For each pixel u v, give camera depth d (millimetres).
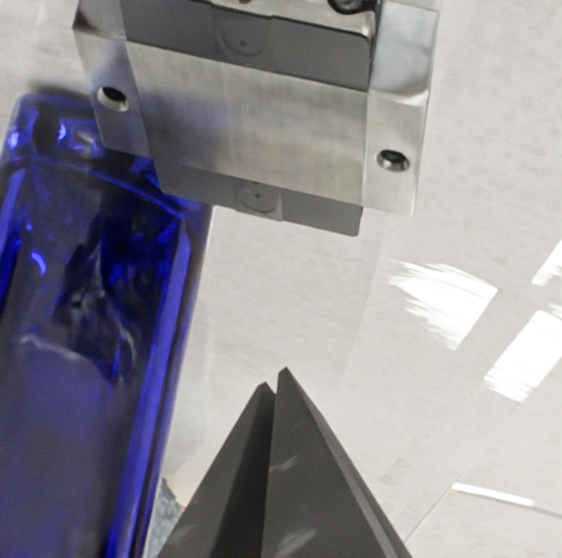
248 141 211
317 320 335
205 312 350
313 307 329
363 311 323
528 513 426
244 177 222
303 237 296
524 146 240
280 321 342
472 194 260
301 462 137
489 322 308
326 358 356
